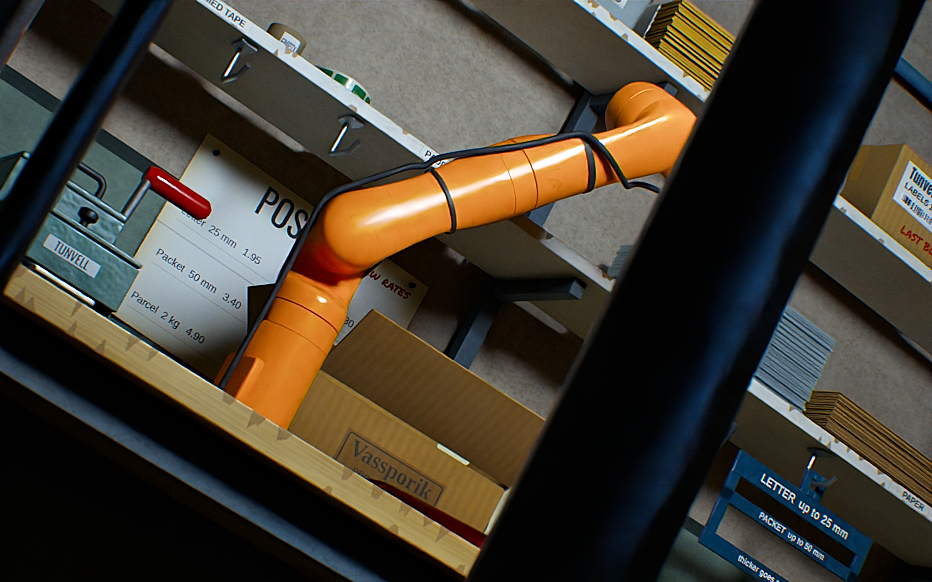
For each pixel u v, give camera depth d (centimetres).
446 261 302.5
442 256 302.2
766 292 27.0
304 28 292.2
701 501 323.8
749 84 27.7
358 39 296.3
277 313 226.8
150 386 193.8
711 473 324.9
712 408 26.5
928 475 309.7
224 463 201.9
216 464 201.5
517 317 308.1
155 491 270.6
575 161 238.5
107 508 267.3
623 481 25.9
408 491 249.7
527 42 302.7
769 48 27.9
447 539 208.7
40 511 271.4
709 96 28.6
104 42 23.5
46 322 189.1
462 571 209.4
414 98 300.5
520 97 309.3
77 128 23.3
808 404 305.7
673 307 26.5
